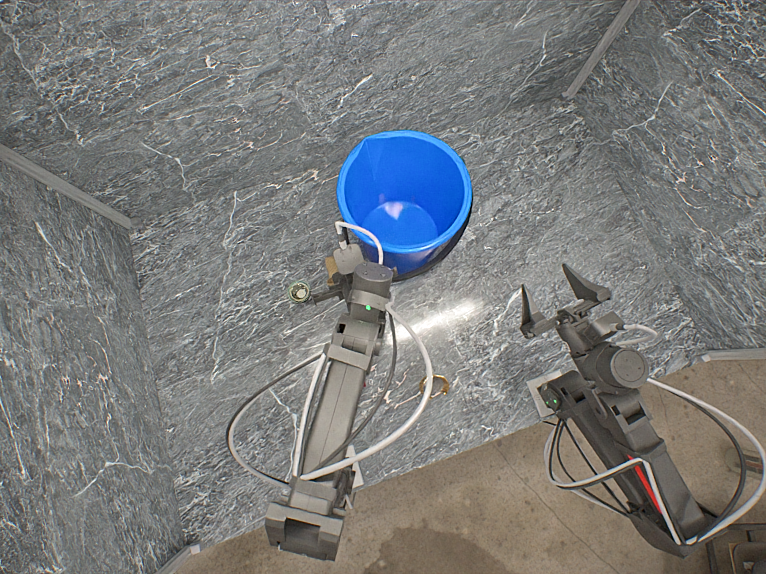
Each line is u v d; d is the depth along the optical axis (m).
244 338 0.871
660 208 0.877
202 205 0.952
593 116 0.988
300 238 0.933
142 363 0.819
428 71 0.781
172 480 0.791
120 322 0.791
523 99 0.998
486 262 0.922
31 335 0.576
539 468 1.525
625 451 0.585
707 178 0.748
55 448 0.554
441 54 0.748
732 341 0.807
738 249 0.733
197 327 0.876
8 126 0.590
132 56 0.550
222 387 0.843
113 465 0.650
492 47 0.776
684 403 1.593
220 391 0.841
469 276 0.913
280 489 0.793
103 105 0.610
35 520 0.494
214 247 0.925
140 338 0.840
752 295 0.735
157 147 0.734
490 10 0.685
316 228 0.940
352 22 0.615
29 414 0.532
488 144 1.004
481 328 0.882
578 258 0.927
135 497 0.676
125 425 0.709
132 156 0.735
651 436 0.568
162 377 0.847
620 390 0.546
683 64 0.722
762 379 1.621
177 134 0.719
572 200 0.966
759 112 0.627
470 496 1.497
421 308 0.892
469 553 1.448
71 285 0.689
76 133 0.643
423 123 0.952
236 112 0.716
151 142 0.717
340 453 0.416
